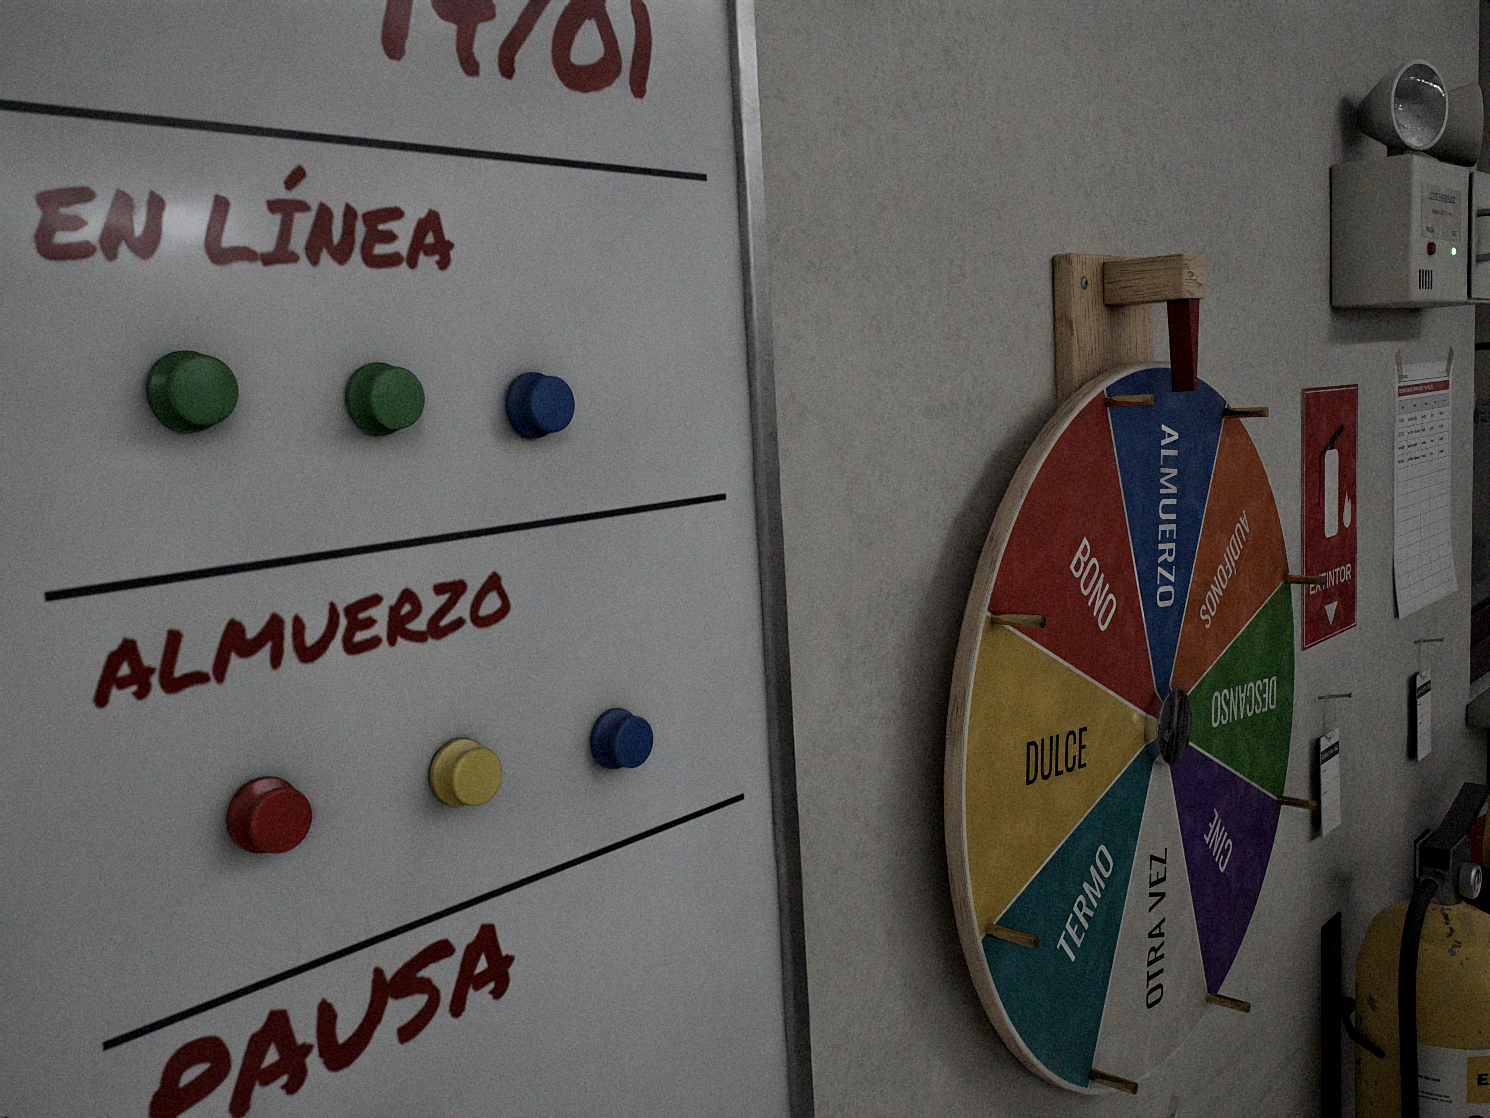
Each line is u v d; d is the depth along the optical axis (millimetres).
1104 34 948
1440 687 1635
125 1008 457
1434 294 1296
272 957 497
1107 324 938
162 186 453
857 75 745
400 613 530
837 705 759
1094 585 881
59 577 435
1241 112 1125
